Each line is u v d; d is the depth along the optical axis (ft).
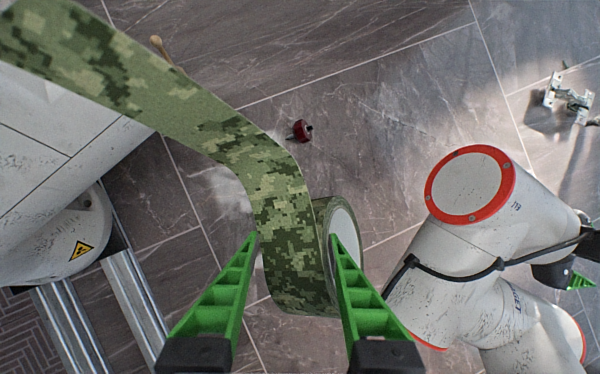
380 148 1.445
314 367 1.373
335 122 1.408
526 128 1.587
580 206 1.638
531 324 0.813
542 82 1.609
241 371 1.317
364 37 1.440
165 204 1.275
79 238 0.977
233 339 0.406
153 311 1.222
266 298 1.341
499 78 1.564
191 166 1.295
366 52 1.440
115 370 1.232
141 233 1.257
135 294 1.157
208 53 1.315
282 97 1.367
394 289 0.876
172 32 1.290
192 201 1.294
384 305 0.448
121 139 0.644
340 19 1.420
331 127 1.405
